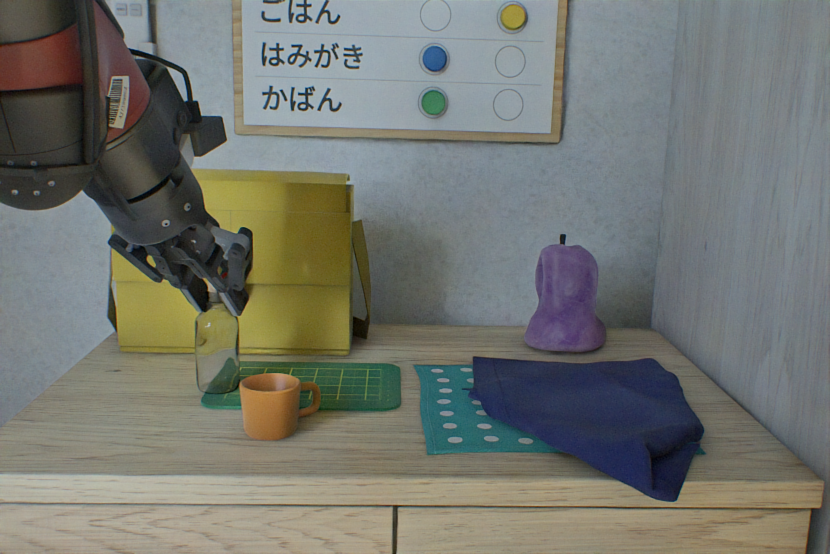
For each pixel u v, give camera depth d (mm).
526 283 1114
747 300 816
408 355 936
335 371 863
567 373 819
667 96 1070
